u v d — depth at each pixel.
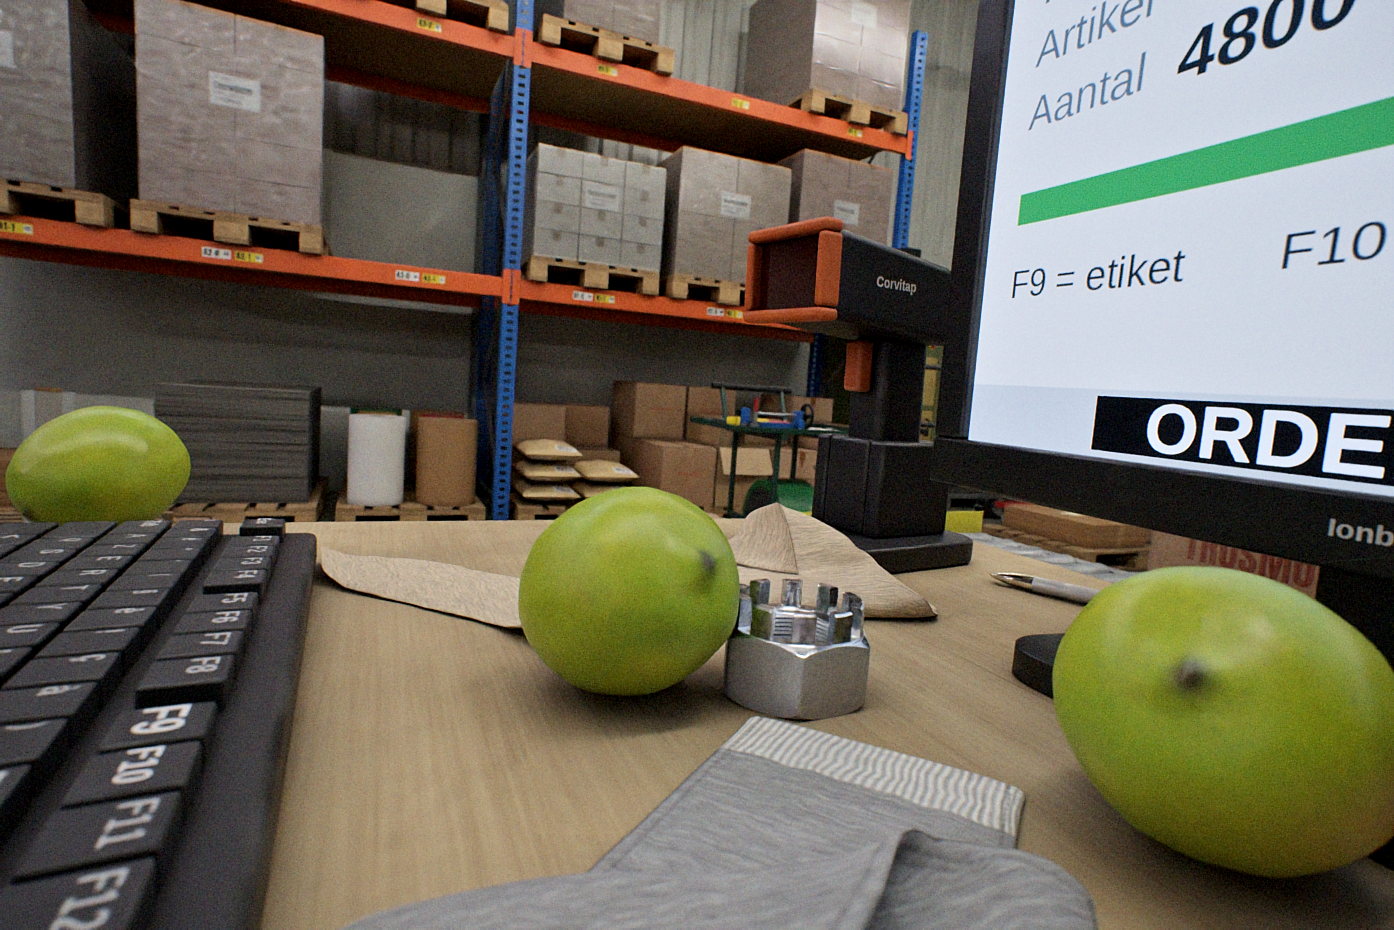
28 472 0.350
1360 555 0.215
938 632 0.328
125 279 4.733
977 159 0.355
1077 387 0.307
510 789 0.180
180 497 3.884
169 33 3.596
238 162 3.763
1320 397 0.229
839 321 0.413
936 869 0.142
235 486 3.984
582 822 0.169
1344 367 0.224
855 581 0.351
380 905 0.139
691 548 0.216
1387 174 0.217
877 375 0.459
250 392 3.958
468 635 0.281
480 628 0.290
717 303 4.910
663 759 0.200
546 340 5.869
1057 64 0.321
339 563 0.348
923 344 0.467
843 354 6.523
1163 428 0.273
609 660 0.209
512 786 0.181
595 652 0.208
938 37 7.083
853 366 0.457
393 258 5.347
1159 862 0.171
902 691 0.259
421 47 4.372
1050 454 0.313
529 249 4.461
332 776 0.180
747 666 0.235
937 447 0.376
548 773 0.188
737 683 0.237
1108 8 0.299
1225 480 0.248
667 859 0.154
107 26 4.284
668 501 0.228
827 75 5.069
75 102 3.475
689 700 0.239
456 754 0.194
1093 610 0.177
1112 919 0.150
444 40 4.067
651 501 0.224
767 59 5.586
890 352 0.455
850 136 5.177
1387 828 0.146
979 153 0.354
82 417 0.368
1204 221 0.262
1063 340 0.314
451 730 0.207
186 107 3.653
